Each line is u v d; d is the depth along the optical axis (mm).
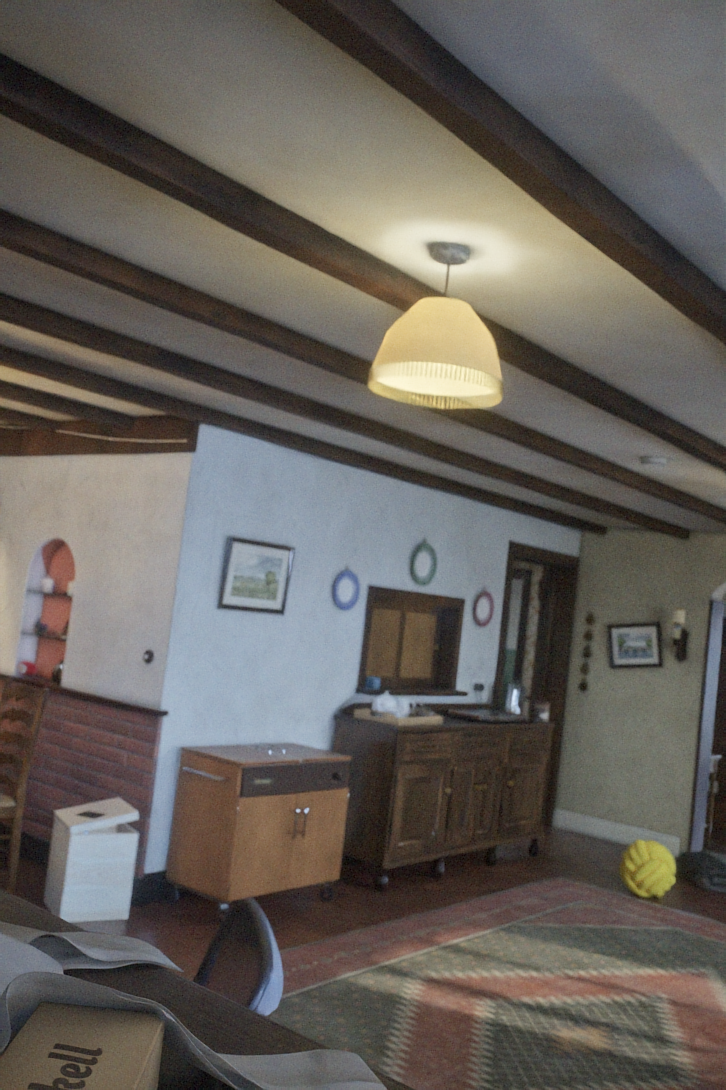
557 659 7728
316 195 2079
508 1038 3589
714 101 1553
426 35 1453
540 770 6529
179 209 2239
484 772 6028
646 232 2027
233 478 4989
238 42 1538
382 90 1632
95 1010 439
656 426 3654
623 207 1943
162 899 4746
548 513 6969
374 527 5850
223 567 4965
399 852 5403
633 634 7396
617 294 2471
